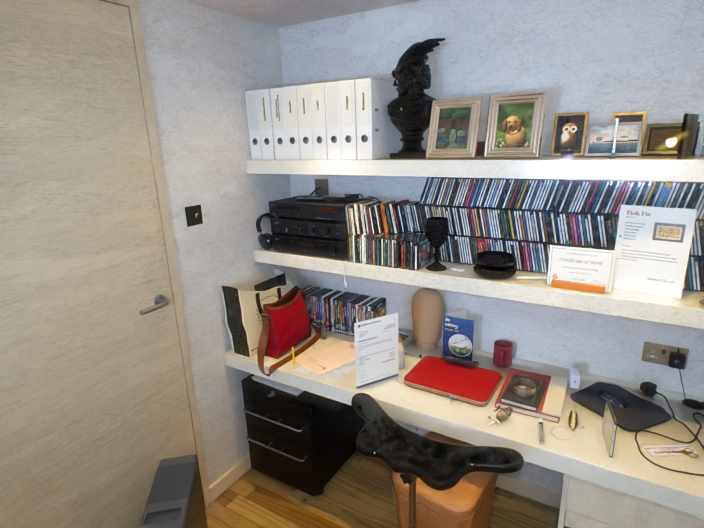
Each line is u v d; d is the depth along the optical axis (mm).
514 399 1701
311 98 1964
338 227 2040
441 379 1873
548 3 1679
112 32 1582
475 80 1880
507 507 2193
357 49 2114
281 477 2313
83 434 1665
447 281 1814
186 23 1843
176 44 1815
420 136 1877
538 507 2187
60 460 1605
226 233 2164
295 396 2120
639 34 1565
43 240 1473
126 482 1844
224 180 2114
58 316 1541
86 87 1530
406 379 1886
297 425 2146
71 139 1509
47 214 1474
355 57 2129
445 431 1674
